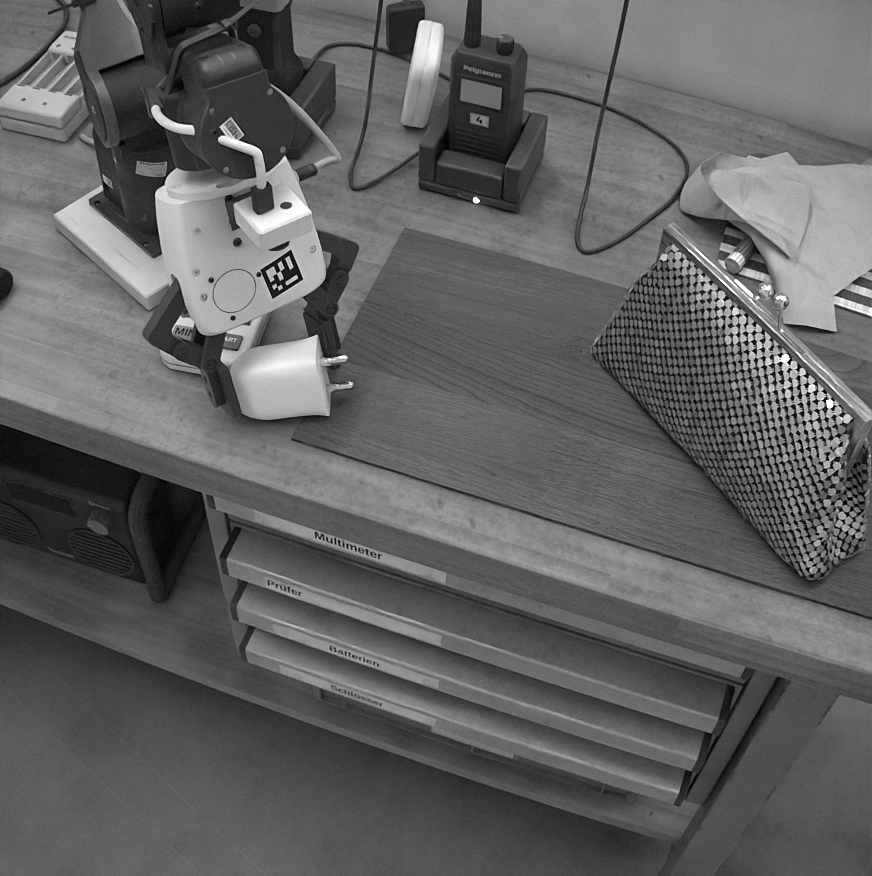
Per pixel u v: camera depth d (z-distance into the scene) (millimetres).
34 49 1164
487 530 837
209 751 1659
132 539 1459
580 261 994
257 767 1648
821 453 759
